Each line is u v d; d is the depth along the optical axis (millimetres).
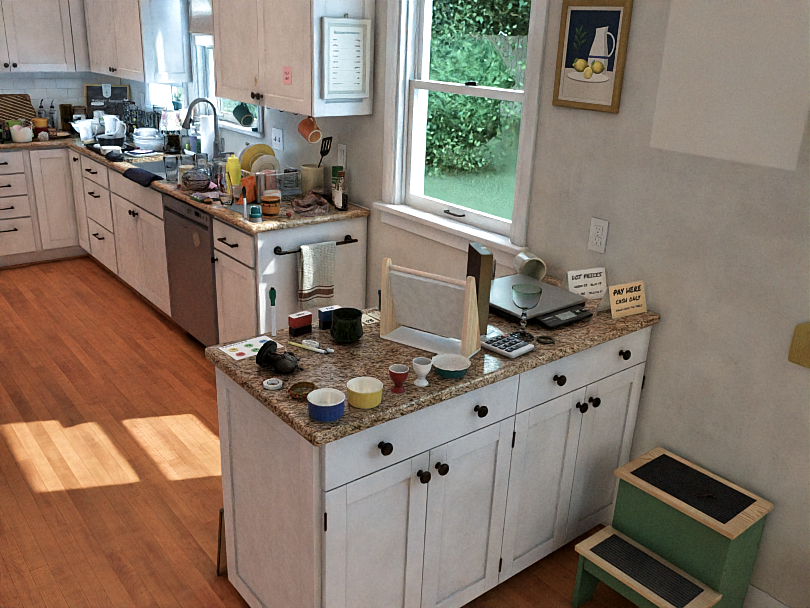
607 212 2508
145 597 2351
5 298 4791
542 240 2761
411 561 2004
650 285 2430
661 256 2377
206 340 3905
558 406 2235
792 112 1975
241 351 2010
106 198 4804
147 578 2432
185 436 3280
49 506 2769
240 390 1939
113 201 4701
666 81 2244
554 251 2726
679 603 2081
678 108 2231
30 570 2443
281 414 1724
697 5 2122
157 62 4698
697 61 2155
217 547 2592
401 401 1776
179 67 4796
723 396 2299
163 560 2517
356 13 3220
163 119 4798
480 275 2120
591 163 2520
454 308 2011
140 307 4734
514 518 2267
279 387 1813
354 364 1961
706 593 2125
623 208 2455
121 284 5131
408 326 2228
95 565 2480
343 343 2089
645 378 2517
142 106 5683
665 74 2242
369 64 3309
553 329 2250
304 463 1726
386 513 1890
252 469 1999
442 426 1915
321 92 3219
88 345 4152
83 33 5416
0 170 5067
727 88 2101
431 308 2059
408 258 3426
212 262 3578
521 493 2264
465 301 1949
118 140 4885
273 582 2039
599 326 2288
